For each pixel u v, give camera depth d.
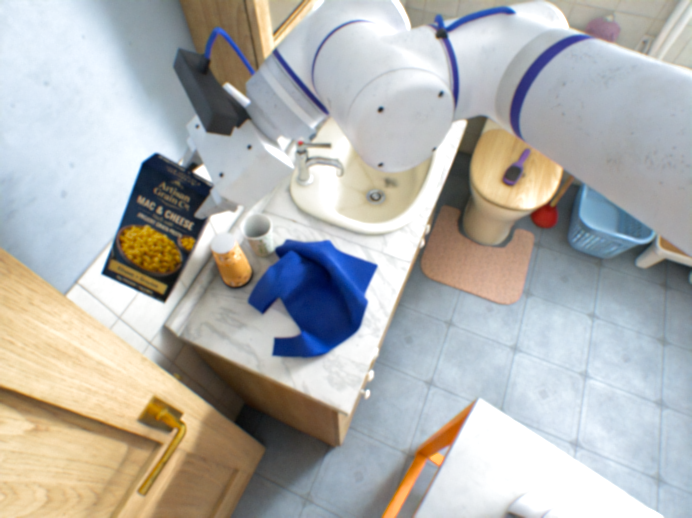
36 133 0.546
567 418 1.690
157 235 0.588
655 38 1.600
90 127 0.617
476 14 0.394
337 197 1.390
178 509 1.054
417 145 0.390
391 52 0.372
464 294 1.987
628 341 1.854
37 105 0.534
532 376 1.781
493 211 1.781
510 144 1.849
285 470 1.609
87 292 0.716
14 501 0.523
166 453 0.705
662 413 1.695
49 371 0.478
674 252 1.916
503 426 0.871
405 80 0.343
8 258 0.383
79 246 0.673
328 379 0.945
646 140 0.272
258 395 1.338
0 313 0.396
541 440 0.856
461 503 0.801
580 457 1.616
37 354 0.454
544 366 1.802
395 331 1.896
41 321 0.442
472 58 0.392
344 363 0.963
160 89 0.719
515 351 1.839
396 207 1.375
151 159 0.550
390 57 0.365
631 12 1.599
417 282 2.025
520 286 1.992
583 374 1.781
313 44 0.445
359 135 0.366
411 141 0.384
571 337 1.868
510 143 1.852
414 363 1.818
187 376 1.172
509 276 2.022
